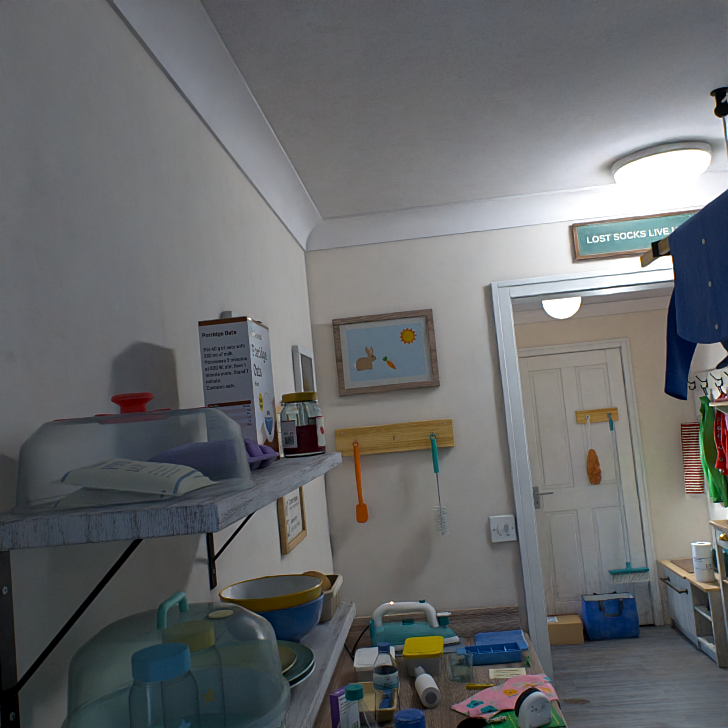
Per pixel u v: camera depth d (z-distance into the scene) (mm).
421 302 2506
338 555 2474
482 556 2433
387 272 2523
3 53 726
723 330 1362
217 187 1485
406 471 2473
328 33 1303
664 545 5256
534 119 1788
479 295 2491
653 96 1719
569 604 5290
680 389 1630
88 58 925
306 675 846
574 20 1340
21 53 761
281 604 984
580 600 5294
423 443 2456
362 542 2470
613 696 4056
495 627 2396
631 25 1379
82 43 912
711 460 4846
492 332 2479
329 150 1860
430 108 1665
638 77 1608
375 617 2341
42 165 780
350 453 2475
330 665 949
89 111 912
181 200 1242
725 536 4153
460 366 2480
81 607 621
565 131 1887
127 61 1059
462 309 2492
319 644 1023
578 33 1389
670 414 5312
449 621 2410
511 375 2453
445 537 2447
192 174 1322
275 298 1963
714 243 1354
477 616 2403
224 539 1288
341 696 1724
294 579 1117
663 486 5283
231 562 1316
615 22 1362
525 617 2408
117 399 657
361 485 2432
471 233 2507
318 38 1317
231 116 1538
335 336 2503
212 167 1462
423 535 2454
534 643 2385
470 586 2430
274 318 1922
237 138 1621
